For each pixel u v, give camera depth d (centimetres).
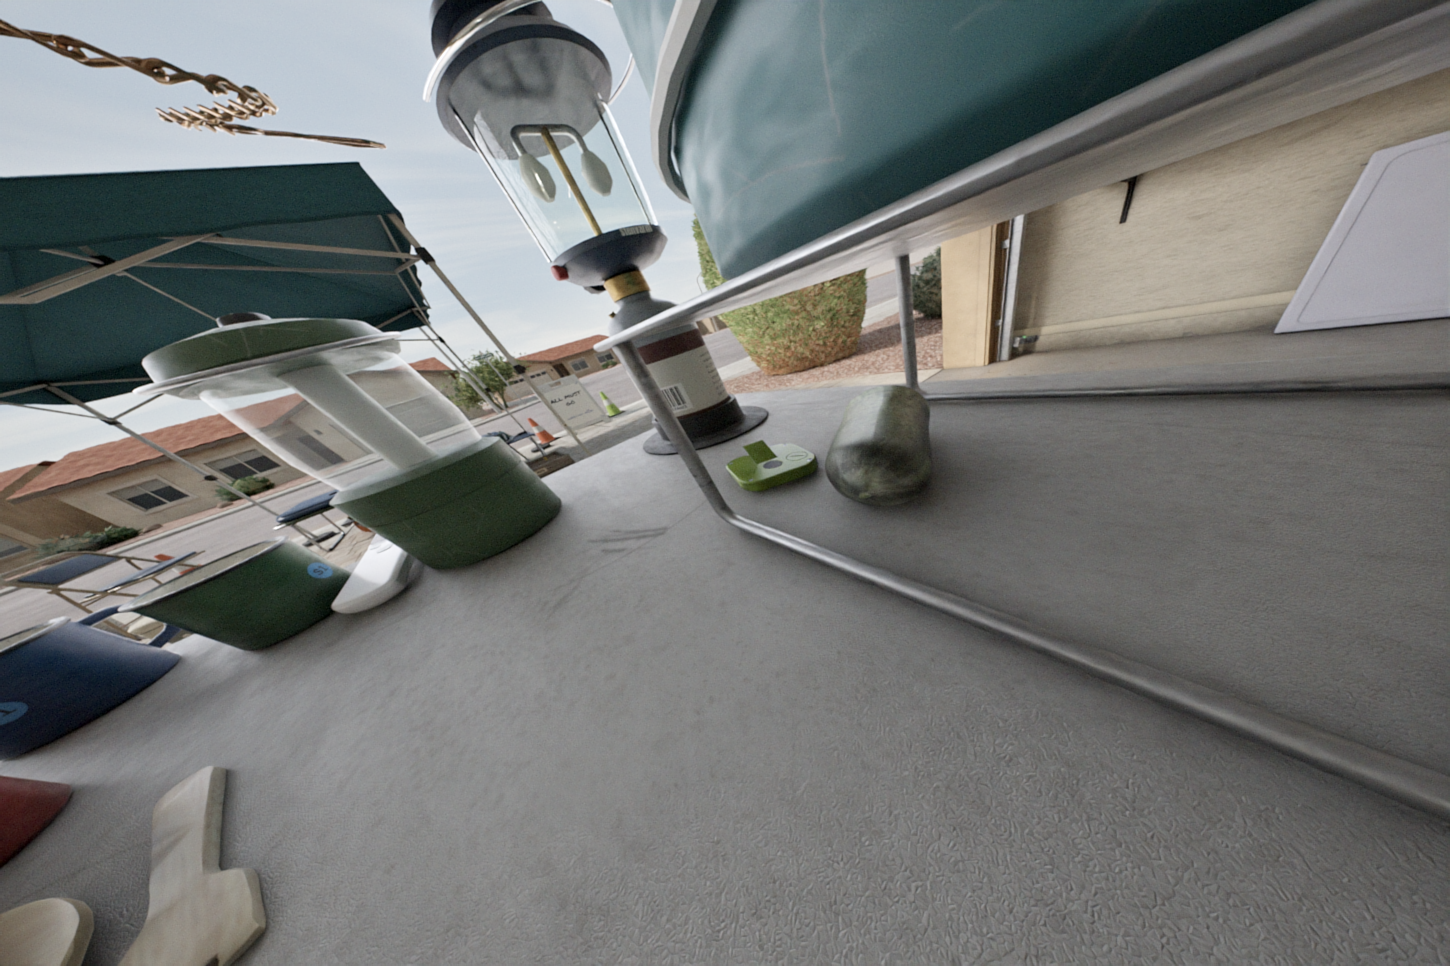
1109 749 8.0
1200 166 137.5
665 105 7.7
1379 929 5.4
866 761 9.1
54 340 211.8
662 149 9.4
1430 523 10.2
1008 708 9.3
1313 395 16.6
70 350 220.4
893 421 18.8
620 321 33.0
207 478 278.0
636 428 362.6
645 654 14.5
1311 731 6.8
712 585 17.2
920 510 17.6
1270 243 138.8
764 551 18.3
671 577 18.7
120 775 17.5
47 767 20.1
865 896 7.2
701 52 6.6
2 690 21.1
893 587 13.0
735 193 8.2
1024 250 186.6
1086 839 7.0
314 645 23.7
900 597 13.3
